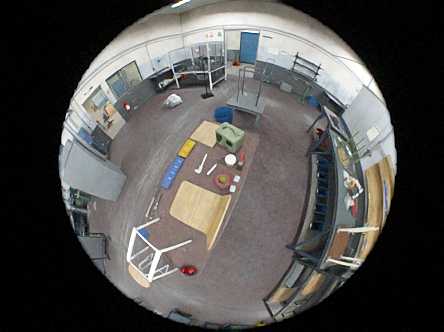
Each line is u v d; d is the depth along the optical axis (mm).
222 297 612
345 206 544
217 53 2582
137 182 1514
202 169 1050
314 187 1311
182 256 642
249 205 1424
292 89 3133
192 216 832
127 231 1031
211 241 469
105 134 1665
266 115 2289
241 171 1044
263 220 1317
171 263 580
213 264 993
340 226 446
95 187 692
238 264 997
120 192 1364
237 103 1768
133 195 1391
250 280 824
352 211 483
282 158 1769
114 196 1186
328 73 1468
